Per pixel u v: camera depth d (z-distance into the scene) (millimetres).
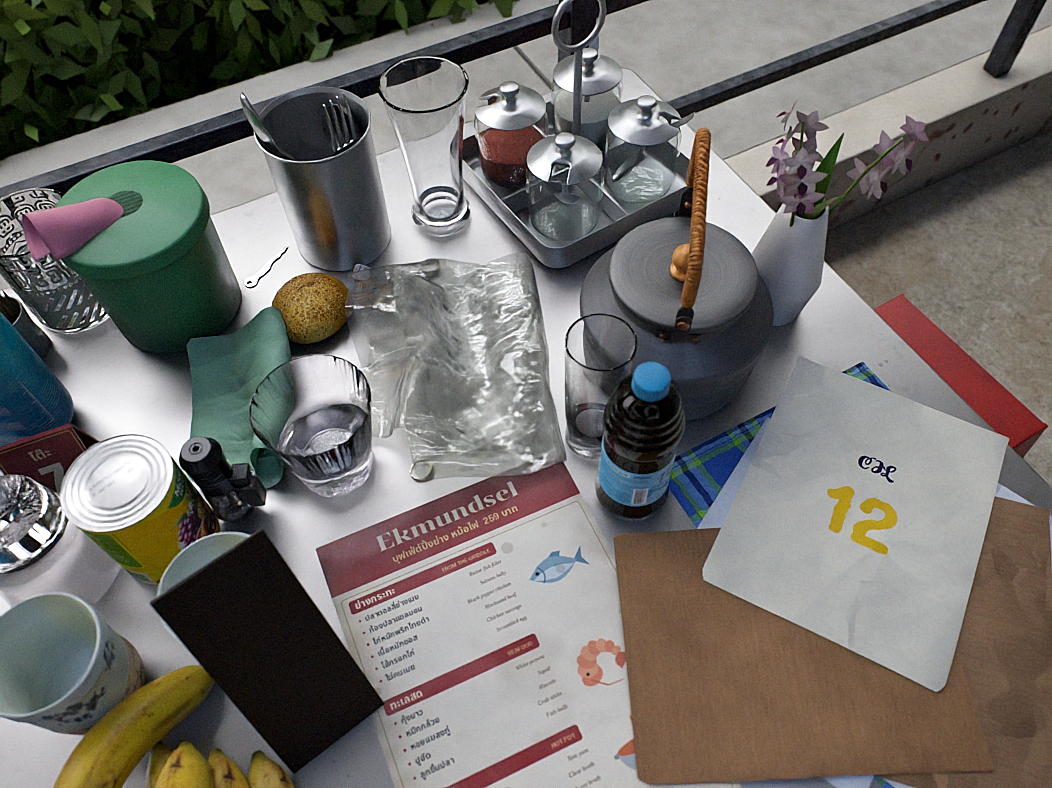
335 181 724
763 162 1666
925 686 583
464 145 879
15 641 540
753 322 662
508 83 796
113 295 690
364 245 799
